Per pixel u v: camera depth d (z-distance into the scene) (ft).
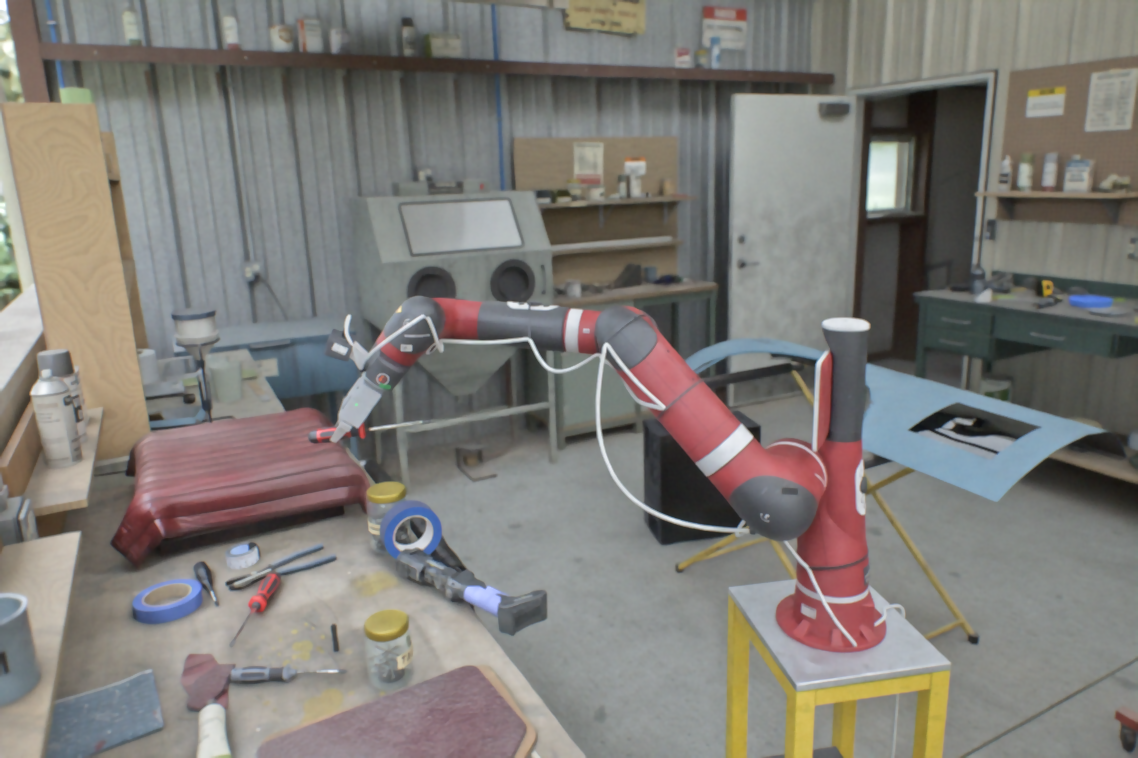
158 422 7.576
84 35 11.691
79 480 4.859
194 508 5.225
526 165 15.207
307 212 13.683
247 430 6.405
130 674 4.090
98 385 6.663
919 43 15.863
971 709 7.737
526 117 15.263
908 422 7.451
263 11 12.754
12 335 6.920
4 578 3.670
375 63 13.023
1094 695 7.887
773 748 7.297
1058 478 13.199
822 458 4.795
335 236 13.988
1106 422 13.691
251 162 13.091
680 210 17.288
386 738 3.510
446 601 4.700
